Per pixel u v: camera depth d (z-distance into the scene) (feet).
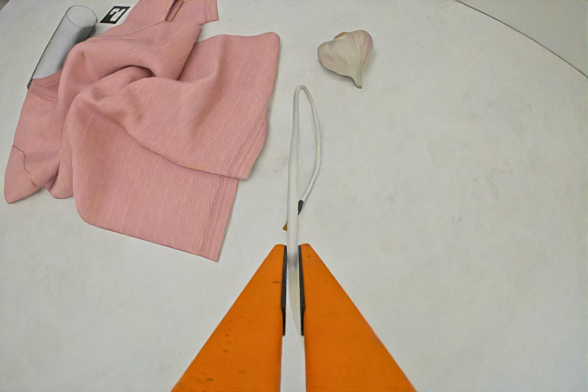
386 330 1.004
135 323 1.093
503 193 1.084
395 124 1.210
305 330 0.324
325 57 1.190
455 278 1.023
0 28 1.906
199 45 1.407
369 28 1.366
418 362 0.956
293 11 1.440
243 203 1.182
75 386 1.032
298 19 1.419
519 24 1.265
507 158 1.121
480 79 1.237
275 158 1.219
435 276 1.035
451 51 1.293
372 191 1.145
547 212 1.036
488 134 1.159
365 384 0.234
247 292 0.383
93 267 1.171
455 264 1.037
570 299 0.918
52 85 1.332
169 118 1.169
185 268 1.135
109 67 1.252
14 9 1.966
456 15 1.362
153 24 1.460
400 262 1.064
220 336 0.304
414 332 0.989
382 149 1.186
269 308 0.350
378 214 1.119
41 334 1.108
